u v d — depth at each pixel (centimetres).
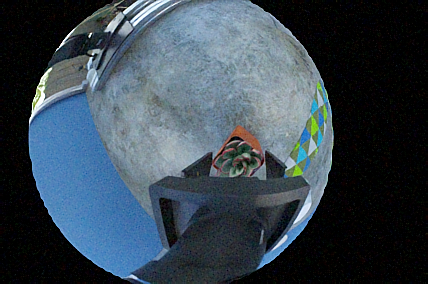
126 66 25.2
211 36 14.6
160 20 16.4
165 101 23.6
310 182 11.5
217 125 20.4
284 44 7.6
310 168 11.6
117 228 34.6
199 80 19.0
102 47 19.3
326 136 6.5
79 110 39.1
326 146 6.6
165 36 18.0
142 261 30.4
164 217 6.9
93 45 16.0
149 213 48.7
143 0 10.2
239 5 6.6
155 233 46.8
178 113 23.2
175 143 26.0
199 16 13.1
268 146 16.9
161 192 6.5
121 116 32.2
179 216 7.7
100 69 24.1
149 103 25.7
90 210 29.7
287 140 14.5
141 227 43.4
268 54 11.2
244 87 15.9
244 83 15.7
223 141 20.8
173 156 27.6
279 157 16.1
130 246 33.1
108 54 20.8
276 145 16.0
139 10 15.4
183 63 19.0
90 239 20.1
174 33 17.0
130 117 30.3
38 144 14.6
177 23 15.6
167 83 21.9
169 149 27.4
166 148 27.7
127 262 24.2
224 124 19.7
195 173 10.0
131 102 28.3
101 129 42.1
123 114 31.4
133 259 28.2
